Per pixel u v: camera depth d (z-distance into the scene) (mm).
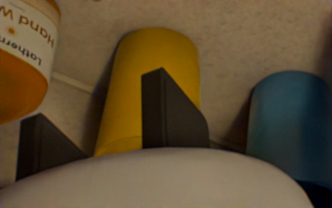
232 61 693
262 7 648
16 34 606
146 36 663
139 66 644
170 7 653
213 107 736
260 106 686
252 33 668
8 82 589
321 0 639
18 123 677
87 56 699
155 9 656
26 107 602
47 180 148
